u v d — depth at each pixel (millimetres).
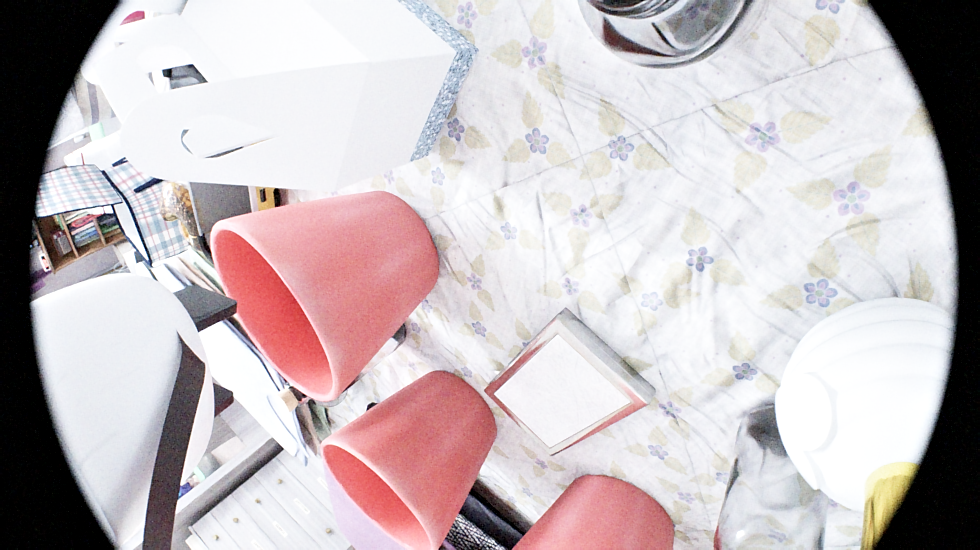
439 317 284
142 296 93
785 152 129
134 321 88
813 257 137
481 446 283
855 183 121
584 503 241
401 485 225
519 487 337
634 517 229
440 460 249
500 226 213
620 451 244
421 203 240
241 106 118
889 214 118
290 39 134
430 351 312
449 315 276
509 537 353
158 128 108
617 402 208
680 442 213
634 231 173
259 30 136
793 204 135
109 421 75
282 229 181
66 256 2680
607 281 192
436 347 304
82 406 69
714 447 201
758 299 155
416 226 236
